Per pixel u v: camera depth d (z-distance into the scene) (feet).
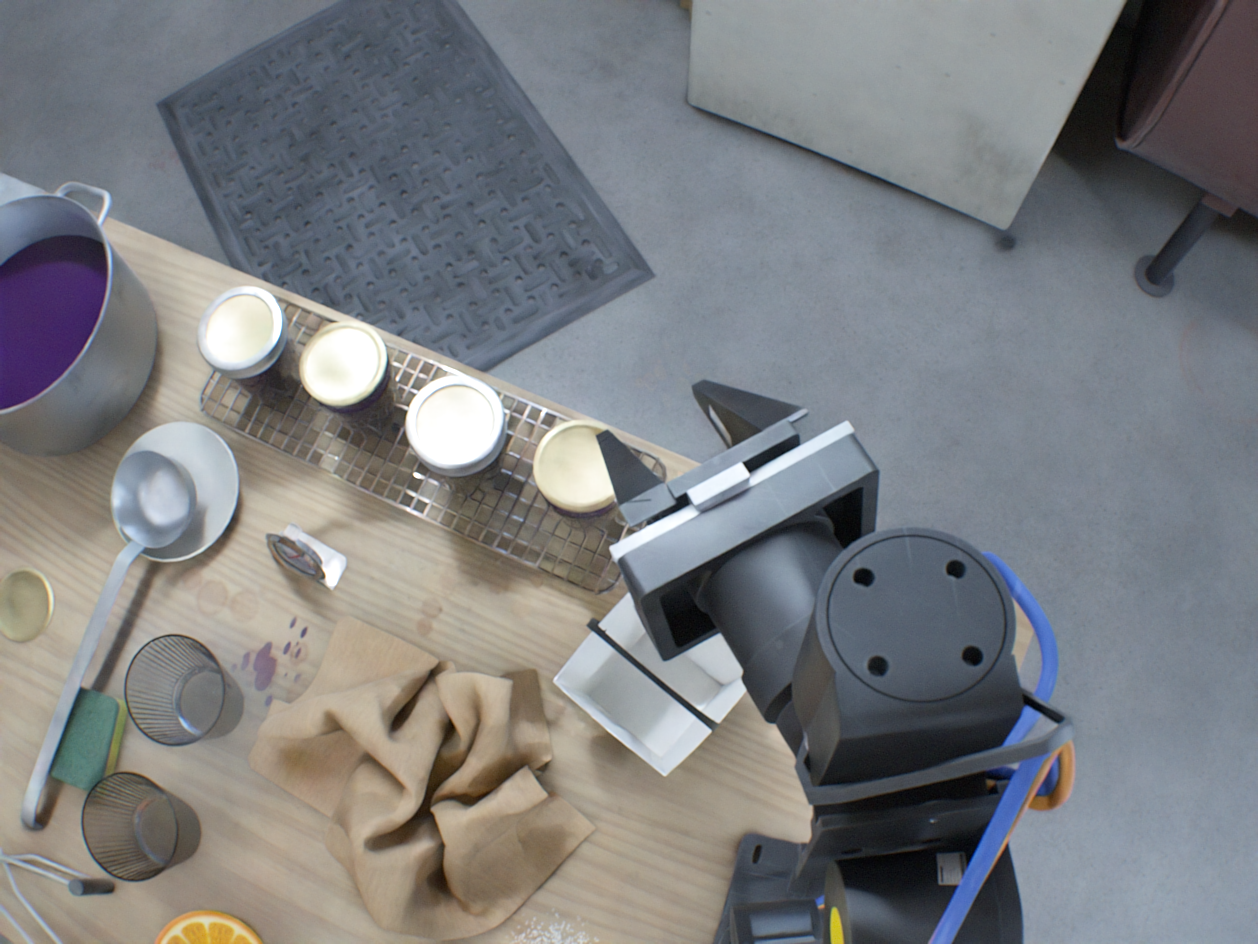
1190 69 4.300
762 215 6.627
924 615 1.120
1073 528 6.091
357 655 3.033
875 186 6.691
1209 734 5.746
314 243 6.565
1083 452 6.217
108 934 2.830
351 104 6.824
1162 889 5.502
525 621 3.109
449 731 2.987
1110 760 5.720
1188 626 5.925
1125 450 6.221
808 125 6.373
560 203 6.627
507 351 6.354
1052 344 6.404
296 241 6.541
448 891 2.885
